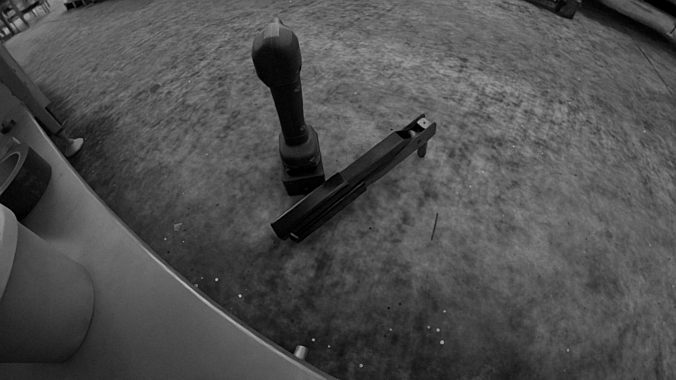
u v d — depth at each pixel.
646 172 0.482
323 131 0.588
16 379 0.125
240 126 0.615
